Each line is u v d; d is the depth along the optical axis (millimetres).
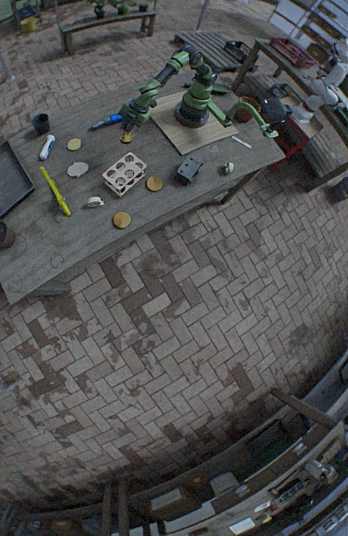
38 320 1501
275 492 769
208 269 1757
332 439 895
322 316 1911
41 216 828
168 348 1641
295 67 1265
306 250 1949
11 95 1625
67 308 1550
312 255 1956
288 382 1778
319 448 873
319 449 872
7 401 1354
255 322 1778
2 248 784
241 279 1796
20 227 807
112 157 904
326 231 2031
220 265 1777
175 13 2240
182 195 935
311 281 1922
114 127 922
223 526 716
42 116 805
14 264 789
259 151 1040
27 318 1486
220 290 1755
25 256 801
